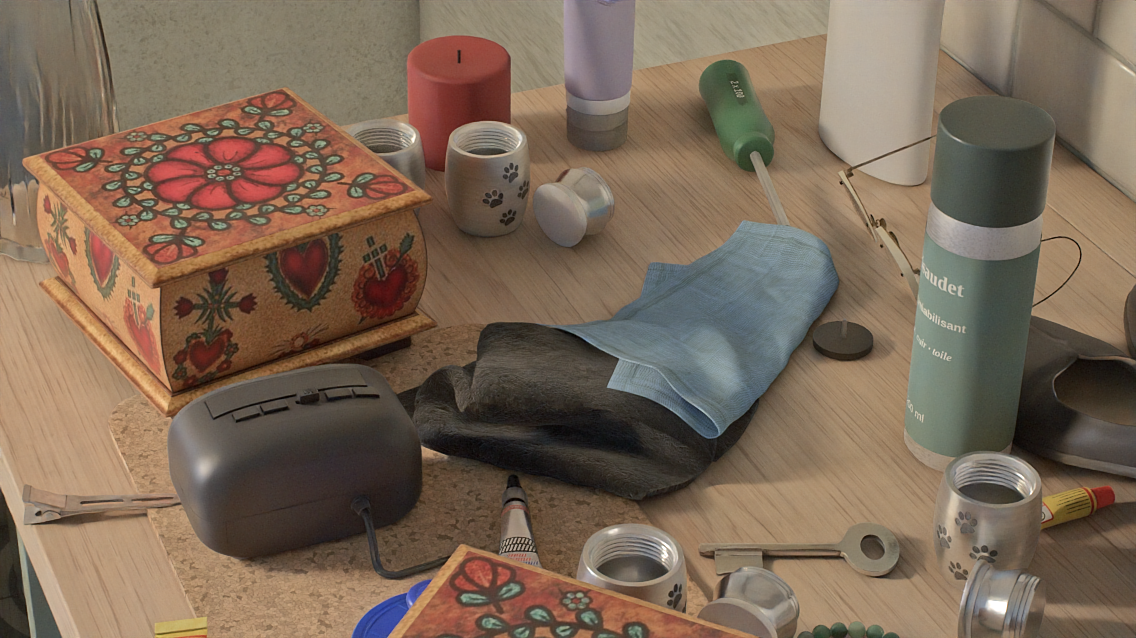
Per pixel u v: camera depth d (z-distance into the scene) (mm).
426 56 1392
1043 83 1441
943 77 1509
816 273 1286
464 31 2369
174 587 1078
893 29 1345
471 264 1314
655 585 997
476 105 1376
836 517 1128
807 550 1100
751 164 1395
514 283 1298
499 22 2274
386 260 1193
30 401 1199
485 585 934
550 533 1109
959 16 1513
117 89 2385
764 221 1357
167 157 1219
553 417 1138
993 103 1095
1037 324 1223
